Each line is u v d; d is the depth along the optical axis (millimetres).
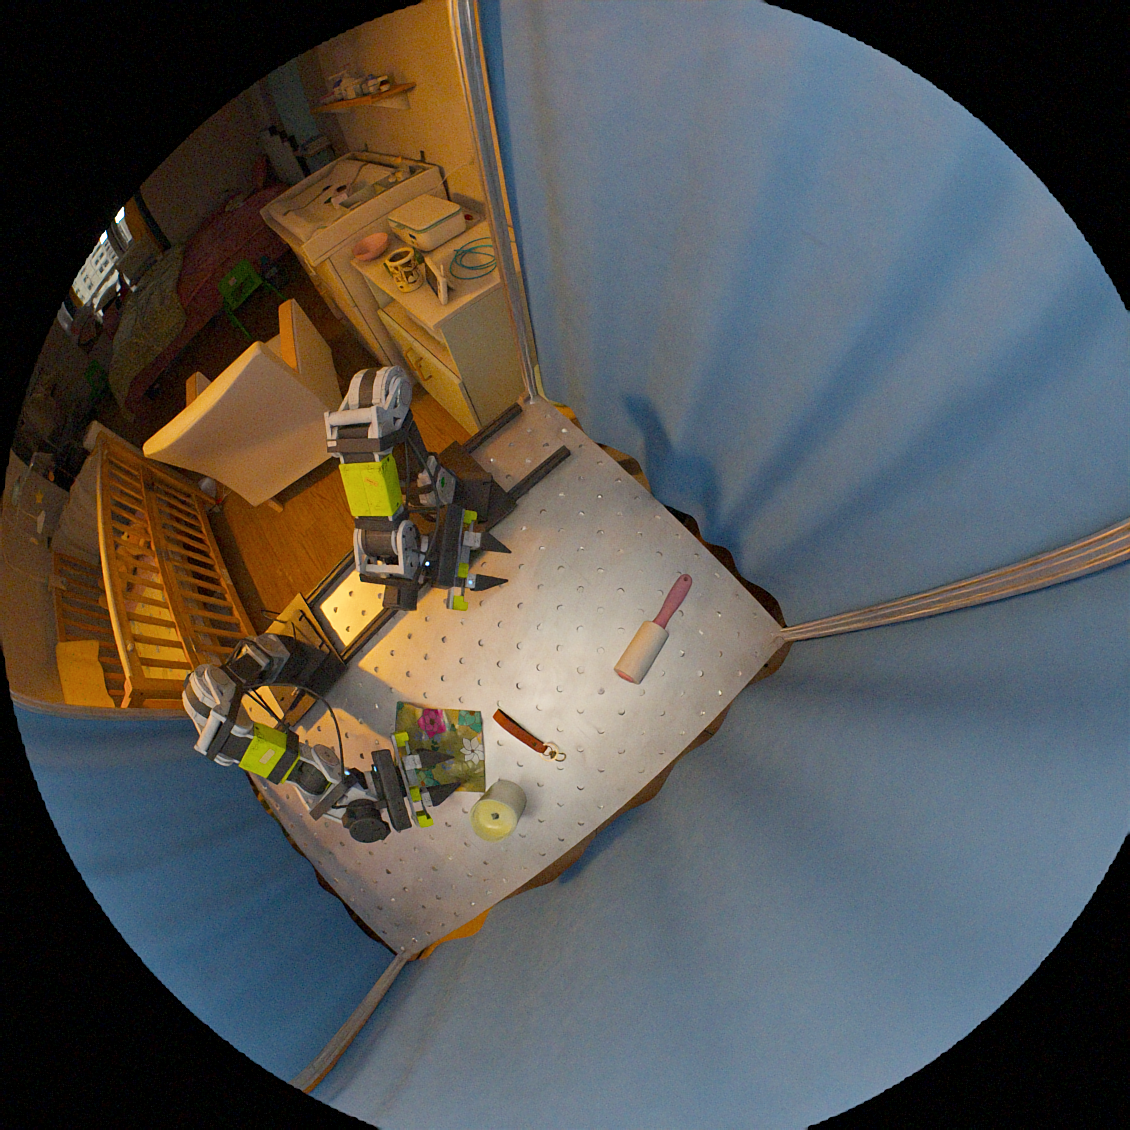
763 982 176
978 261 133
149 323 1363
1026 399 169
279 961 364
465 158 845
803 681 592
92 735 314
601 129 243
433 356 1214
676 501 793
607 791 712
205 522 1413
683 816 530
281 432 1263
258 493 1468
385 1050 260
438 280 862
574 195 342
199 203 1527
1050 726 136
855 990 115
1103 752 78
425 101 641
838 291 244
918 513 347
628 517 821
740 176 211
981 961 65
